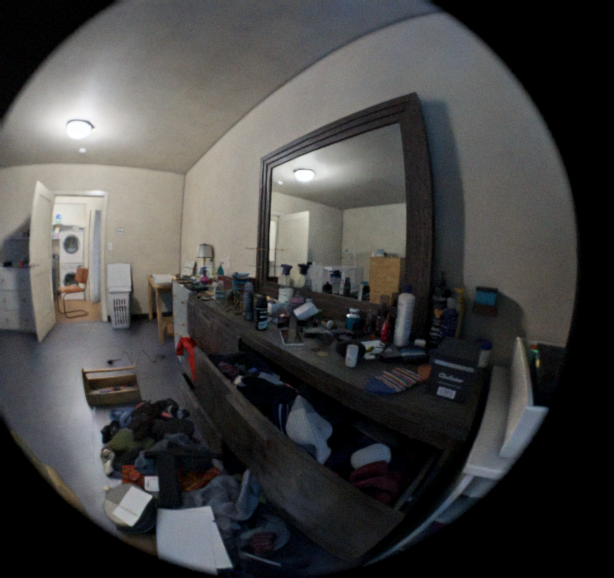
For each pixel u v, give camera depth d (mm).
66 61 660
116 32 648
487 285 592
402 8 511
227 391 580
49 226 2342
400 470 361
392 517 169
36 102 886
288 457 366
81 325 2728
